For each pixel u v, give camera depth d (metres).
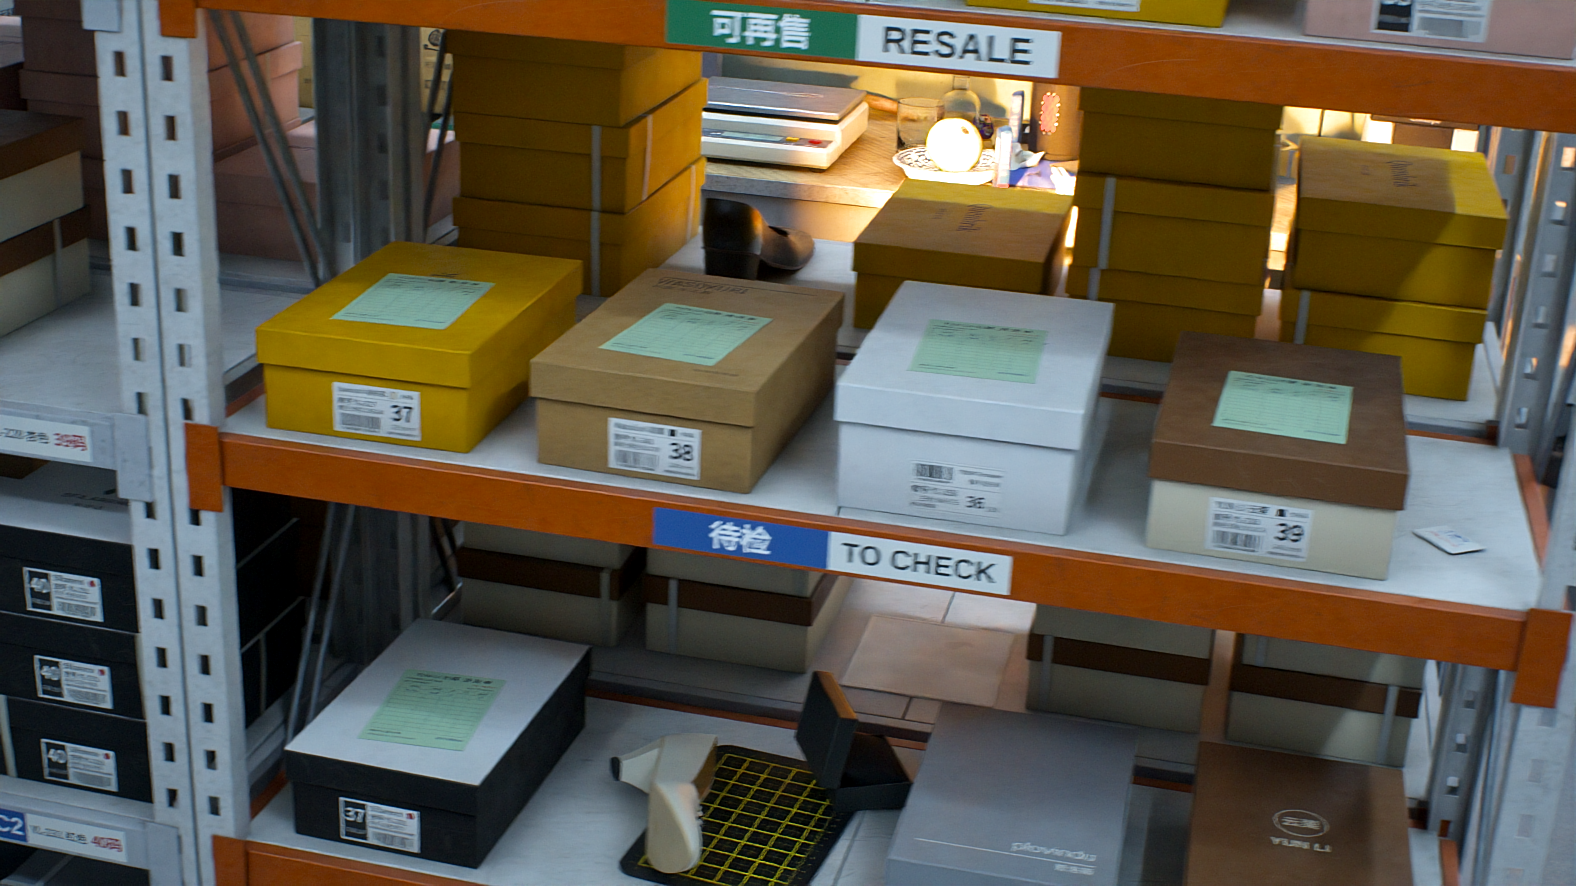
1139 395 2.020
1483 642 1.562
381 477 1.749
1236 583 1.594
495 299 1.871
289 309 1.816
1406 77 1.434
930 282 2.116
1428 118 1.440
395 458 1.751
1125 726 2.235
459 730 1.967
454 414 1.755
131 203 1.714
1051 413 1.619
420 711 1.998
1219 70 1.464
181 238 2.314
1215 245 2.028
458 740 1.949
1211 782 1.940
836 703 2.023
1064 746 1.993
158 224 1.715
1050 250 2.133
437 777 1.884
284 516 2.164
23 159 1.985
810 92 3.733
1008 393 1.647
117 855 1.967
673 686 2.276
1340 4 1.464
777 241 2.289
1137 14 1.501
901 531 1.653
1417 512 1.741
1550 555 1.533
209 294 1.742
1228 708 2.285
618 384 1.702
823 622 2.383
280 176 1.943
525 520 1.729
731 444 1.698
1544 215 1.844
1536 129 1.425
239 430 1.794
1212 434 1.623
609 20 1.561
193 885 1.954
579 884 1.899
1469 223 1.963
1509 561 1.651
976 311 1.854
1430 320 1.999
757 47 1.540
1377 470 1.569
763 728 2.194
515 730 1.973
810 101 3.656
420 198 2.158
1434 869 1.987
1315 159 2.154
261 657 2.138
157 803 1.930
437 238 2.409
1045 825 1.854
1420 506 1.754
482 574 2.360
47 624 1.938
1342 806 1.908
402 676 2.064
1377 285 2.009
